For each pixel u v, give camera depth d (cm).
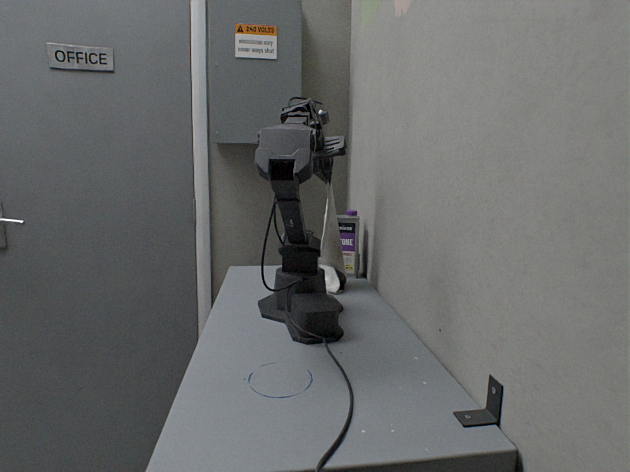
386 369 63.9
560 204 39.5
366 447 45.6
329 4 139.4
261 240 148.1
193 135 139.4
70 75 131.2
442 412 52.6
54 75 130.6
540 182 42.6
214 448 44.7
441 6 66.9
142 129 136.9
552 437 40.6
